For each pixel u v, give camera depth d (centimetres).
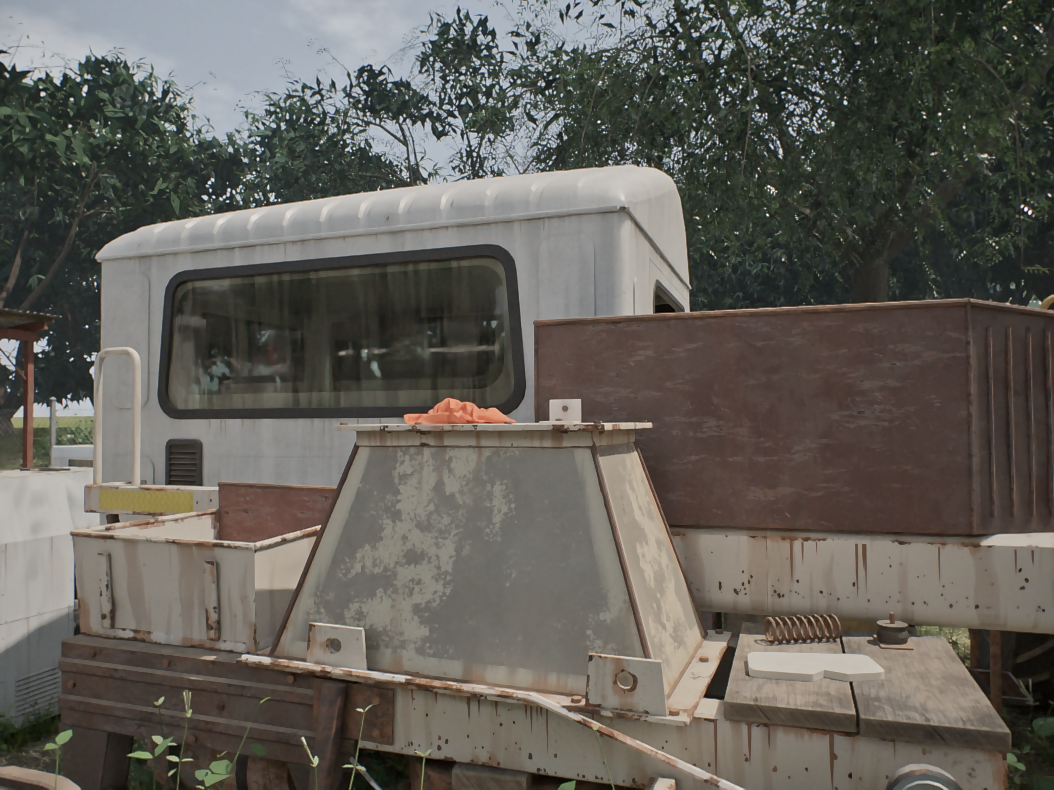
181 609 194.8
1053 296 335.1
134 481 274.3
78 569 204.8
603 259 249.4
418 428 174.9
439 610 169.2
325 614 179.4
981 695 145.8
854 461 195.7
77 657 199.1
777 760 143.3
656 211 307.0
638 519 177.9
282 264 288.2
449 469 175.5
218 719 183.9
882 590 193.3
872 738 138.2
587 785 162.8
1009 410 188.2
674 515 209.4
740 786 145.2
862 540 194.9
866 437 195.0
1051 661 392.1
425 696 166.6
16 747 386.3
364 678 165.4
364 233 276.6
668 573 186.8
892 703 142.5
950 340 189.0
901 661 167.1
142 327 308.8
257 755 180.6
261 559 189.5
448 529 172.5
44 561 417.4
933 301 189.8
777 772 143.2
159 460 305.1
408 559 175.0
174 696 188.8
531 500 167.1
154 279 308.4
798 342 200.8
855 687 151.3
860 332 195.9
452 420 180.0
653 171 334.3
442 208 269.0
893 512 192.2
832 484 197.1
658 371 211.9
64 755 200.2
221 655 187.5
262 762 198.4
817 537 198.6
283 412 286.3
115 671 193.8
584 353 218.7
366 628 174.9
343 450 278.3
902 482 191.8
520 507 167.8
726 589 205.6
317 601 180.9
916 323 191.6
